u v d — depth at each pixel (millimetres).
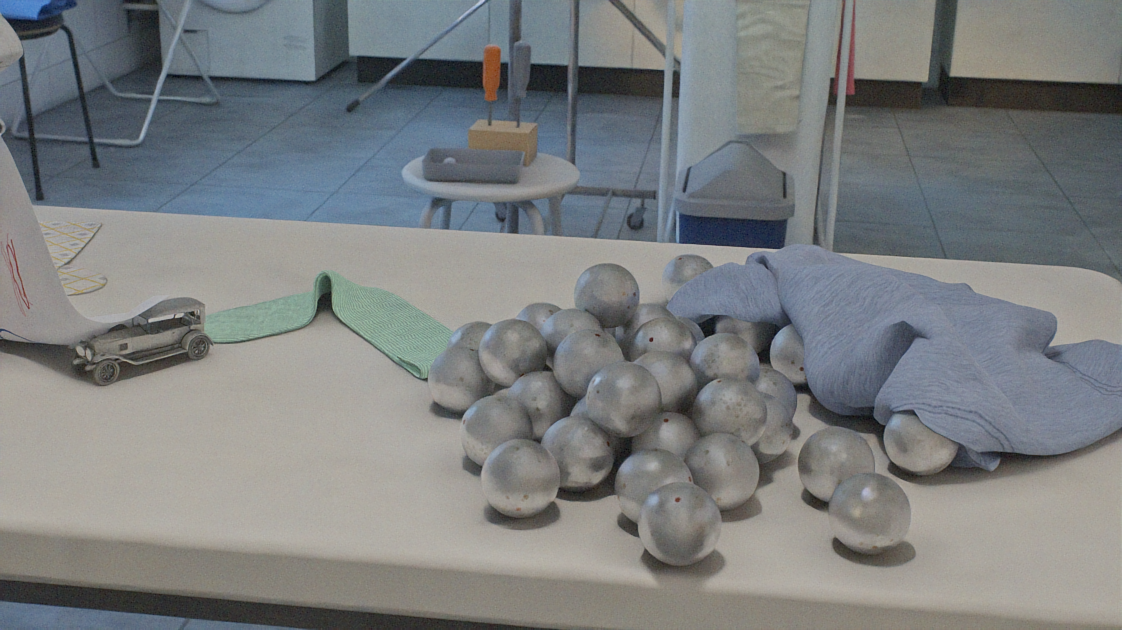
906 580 783
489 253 1300
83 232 1323
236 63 5785
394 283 1218
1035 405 966
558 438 855
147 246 1297
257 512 839
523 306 1173
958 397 885
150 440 925
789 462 915
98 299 1166
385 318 1130
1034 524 846
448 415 971
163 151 4739
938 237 4036
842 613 775
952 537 829
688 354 949
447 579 799
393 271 1248
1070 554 814
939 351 900
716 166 2983
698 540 772
